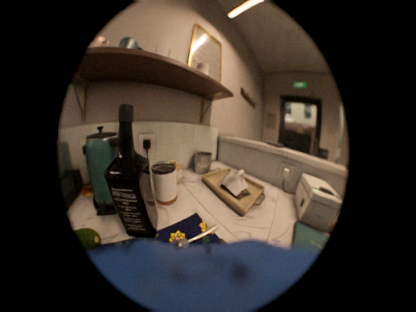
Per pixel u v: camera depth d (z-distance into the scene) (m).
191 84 0.370
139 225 0.124
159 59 0.182
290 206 0.223
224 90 0.401
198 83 0.358
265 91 1.550
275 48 0.670
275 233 0.148
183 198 0.306
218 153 0.748
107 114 0.225
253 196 0.316
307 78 0.665
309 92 0.723
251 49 0.933
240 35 0.683
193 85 0.380
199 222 0.214
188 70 0.258
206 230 0.184
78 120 0.119
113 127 0.254
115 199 0.100
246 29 0.588
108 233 0.093
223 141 0.694
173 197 0.271
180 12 0.232
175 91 0.425
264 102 1.632
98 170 0.127
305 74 0.670
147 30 0.196
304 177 0.208
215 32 0.455
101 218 0.112
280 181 0.360
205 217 0.234
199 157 0.486
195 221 0.217
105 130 0.228
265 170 0.438
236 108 0.850
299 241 0.082
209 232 0.180
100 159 0.132
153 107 0.372
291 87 1.027
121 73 0.181
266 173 0.433
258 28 0.494
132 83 0.269
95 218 0.098
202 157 0.481
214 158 0.742
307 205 0.129
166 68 0.233
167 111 0.426
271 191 0.346
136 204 0.118
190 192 0.346
